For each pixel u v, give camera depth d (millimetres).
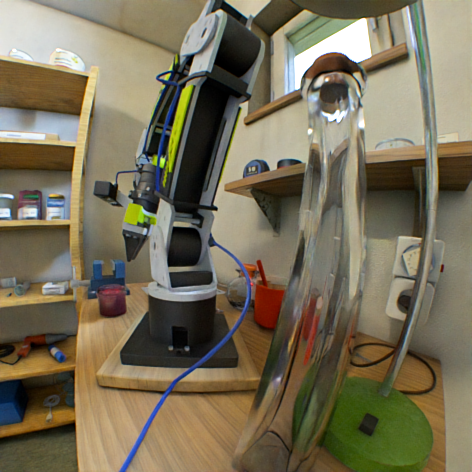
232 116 187
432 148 106
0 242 693
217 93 185
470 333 191
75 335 966
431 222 119
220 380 198
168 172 203
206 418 164
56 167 752
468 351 191
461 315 204
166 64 930
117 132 922
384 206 302
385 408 135
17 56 365
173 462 116
